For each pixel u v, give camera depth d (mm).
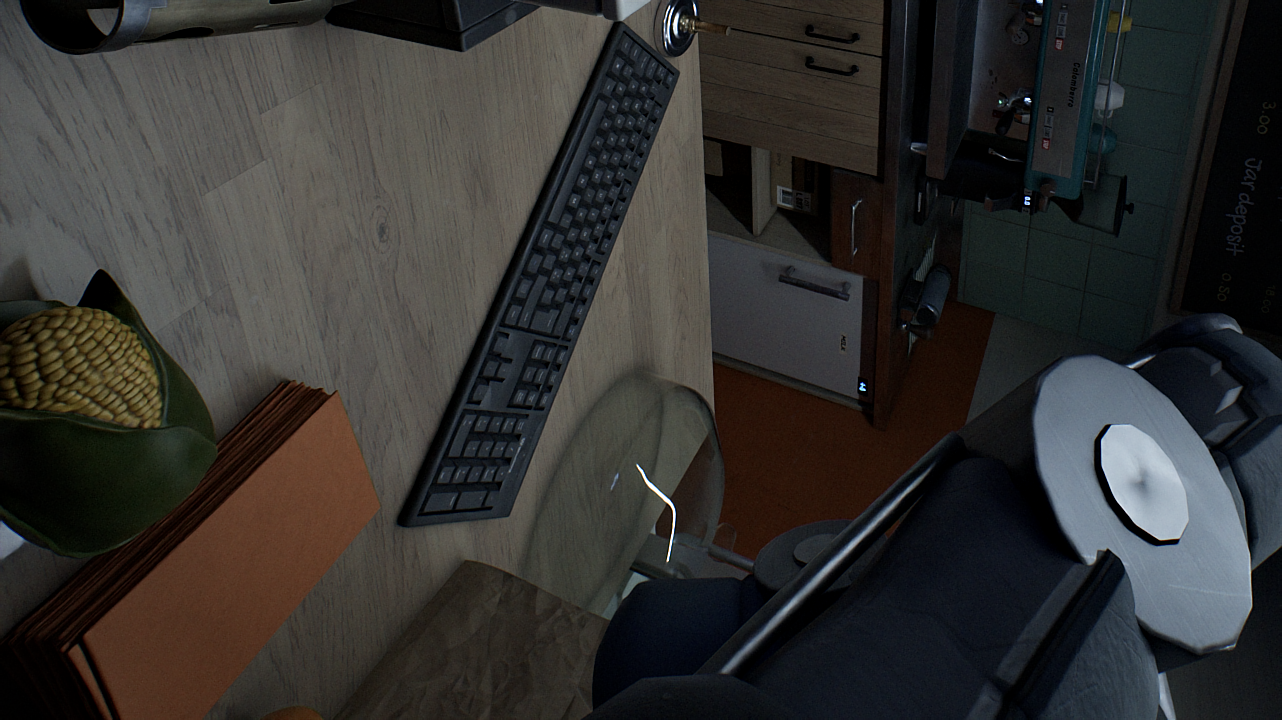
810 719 52
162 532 530
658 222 1052
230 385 566
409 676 734
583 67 852
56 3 414
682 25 987
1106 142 2355
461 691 726
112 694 518
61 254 470
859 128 2360
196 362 543
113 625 504
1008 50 2470
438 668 739
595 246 893
